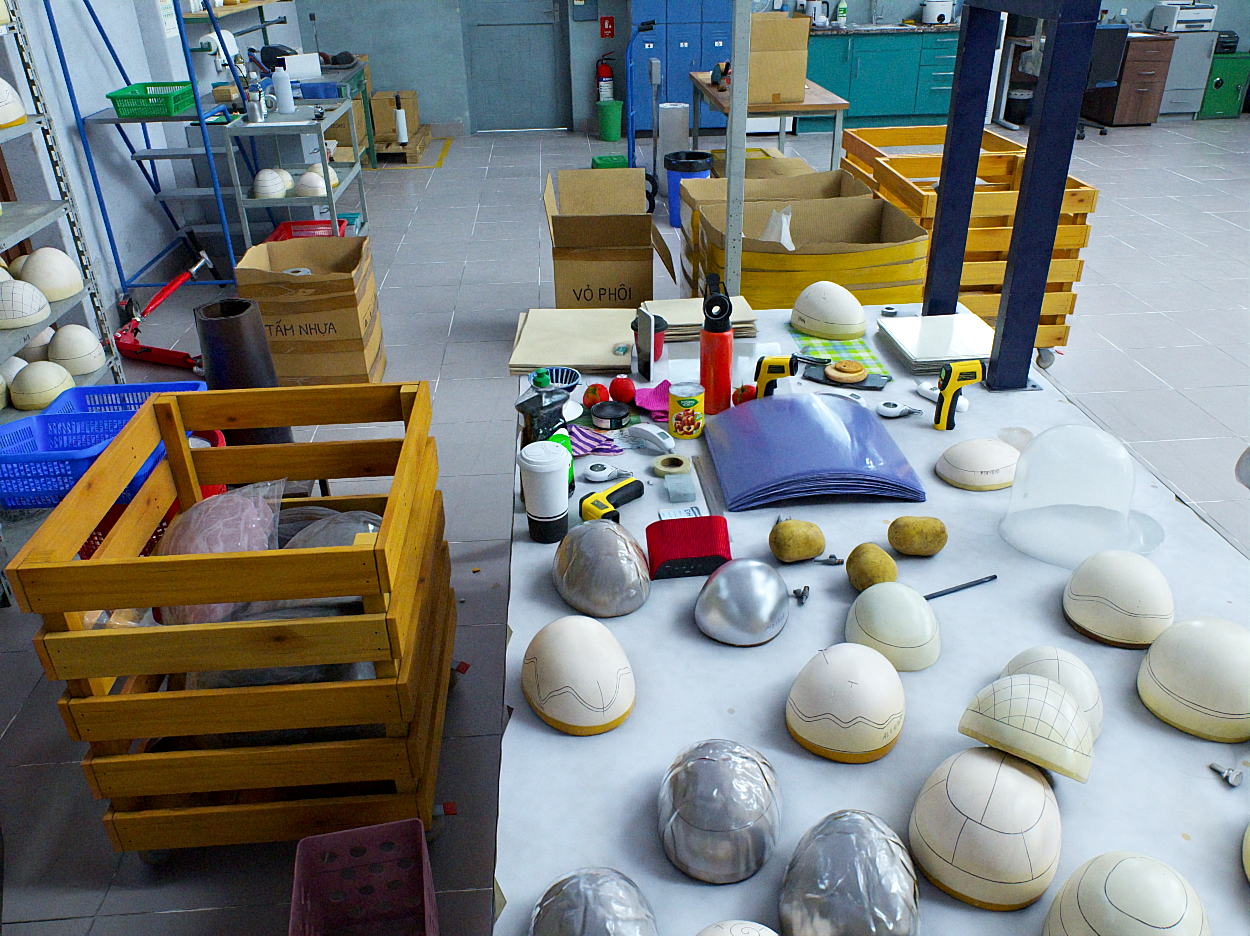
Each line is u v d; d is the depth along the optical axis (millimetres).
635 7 8249
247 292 3610
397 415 2201
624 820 1209
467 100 8942
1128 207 6395
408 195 7076
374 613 1671
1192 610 1551
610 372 2421
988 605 1573
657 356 2468
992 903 1081
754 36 5692
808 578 1647
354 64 7352
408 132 8478
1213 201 6485
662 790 1195
